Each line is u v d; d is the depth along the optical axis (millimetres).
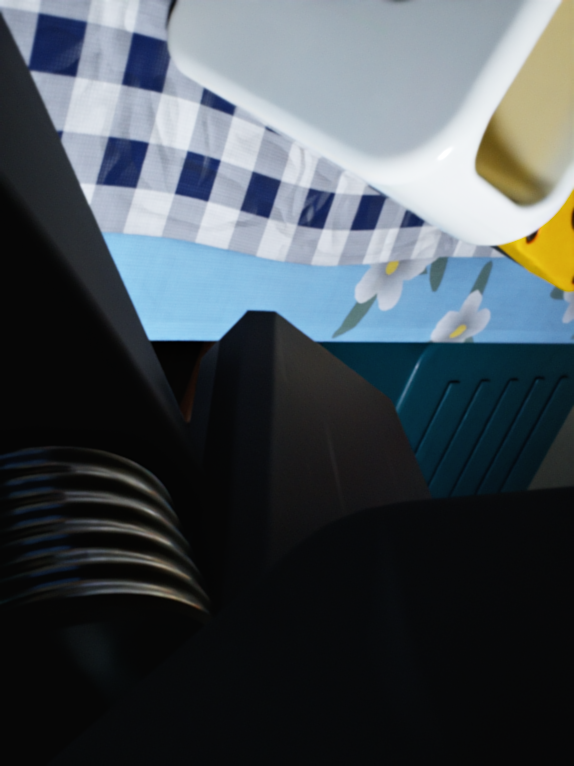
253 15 252
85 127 279
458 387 943
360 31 230
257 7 252
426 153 214
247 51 252
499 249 413
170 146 302
